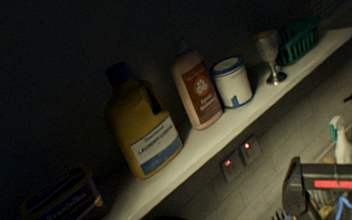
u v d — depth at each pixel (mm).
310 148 1487
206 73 968
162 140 896
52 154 911
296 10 1352
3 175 853
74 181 791
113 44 966
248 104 1012
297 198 842
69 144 932
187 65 926
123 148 868
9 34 824
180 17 1072
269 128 1334
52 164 914
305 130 1454
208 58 1149
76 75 921
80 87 930
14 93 845
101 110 970
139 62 1015
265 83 1086
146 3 1005
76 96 927
